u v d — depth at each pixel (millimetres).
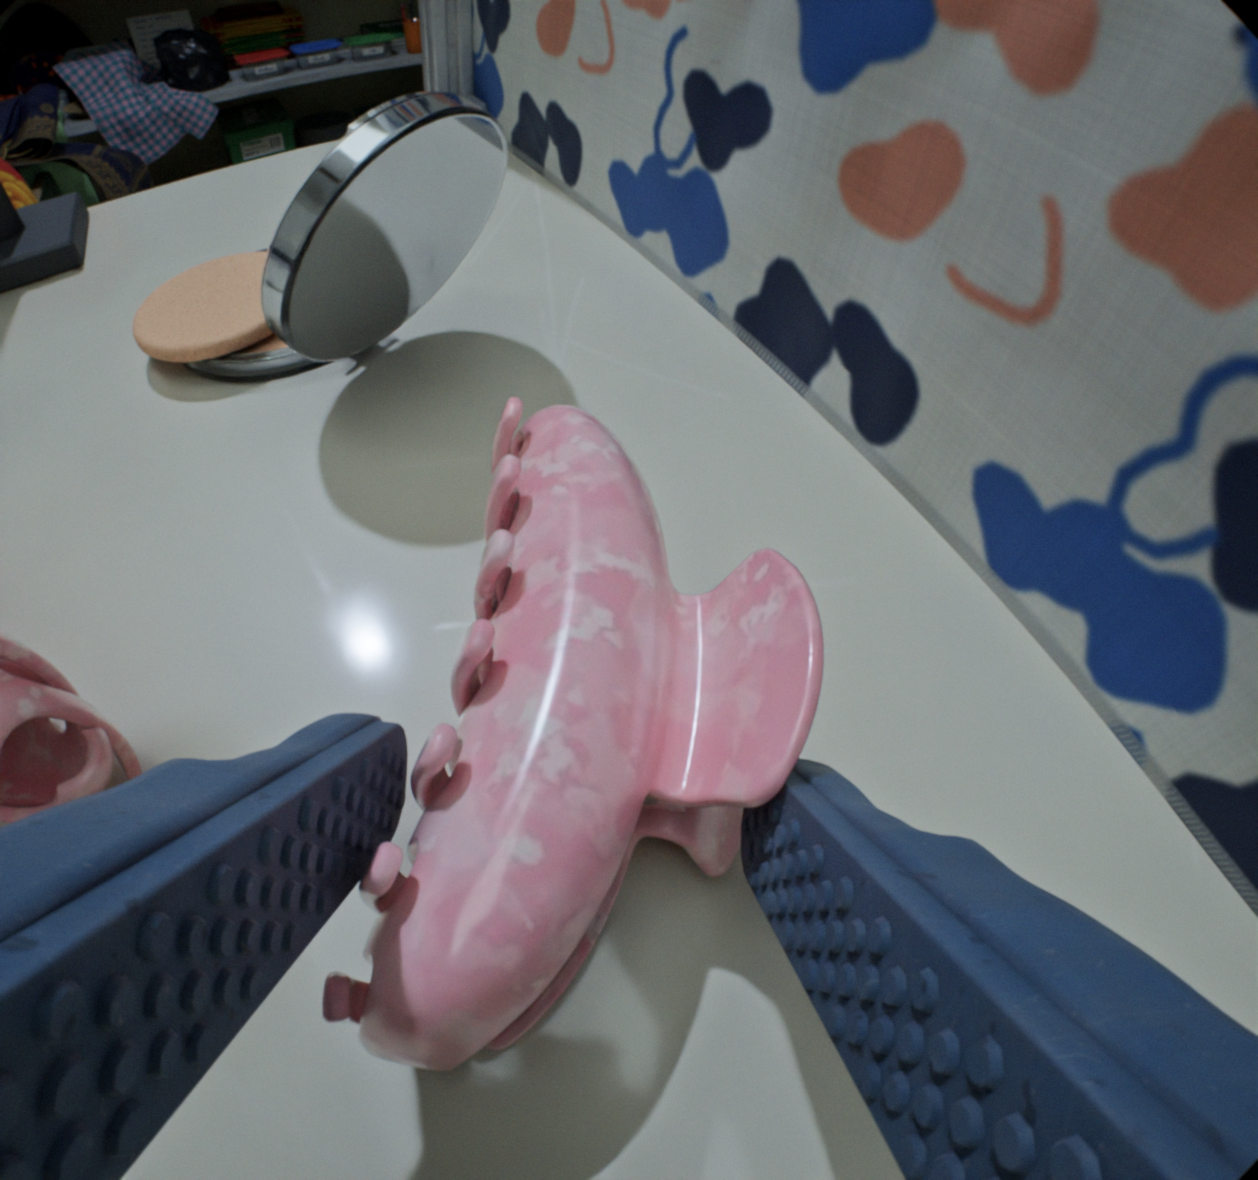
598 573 94
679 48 165
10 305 199
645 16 169
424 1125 85
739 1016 98
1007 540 143
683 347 196
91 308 198
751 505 161
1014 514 139
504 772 78
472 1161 82
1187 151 78
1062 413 119
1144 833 118
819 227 155
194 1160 77
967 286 126
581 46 202
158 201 250
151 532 143
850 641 141
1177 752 117
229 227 233
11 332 189
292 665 127
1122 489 113
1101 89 85
